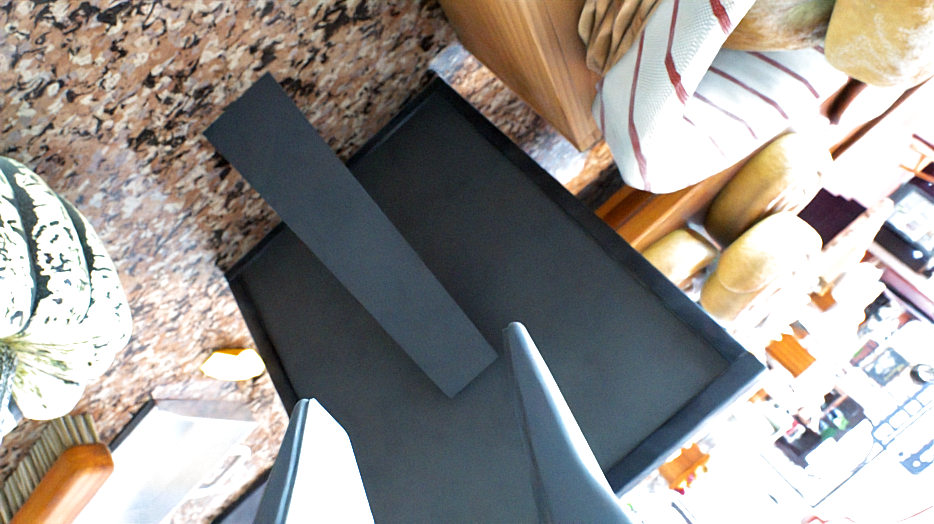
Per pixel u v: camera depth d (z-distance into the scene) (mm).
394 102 477
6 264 245
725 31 247
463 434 351
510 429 340
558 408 82
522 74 392
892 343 10810
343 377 405
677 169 319
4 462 504
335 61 419
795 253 403
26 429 492
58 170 359
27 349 275
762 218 437
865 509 10260
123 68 340
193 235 453
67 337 272
